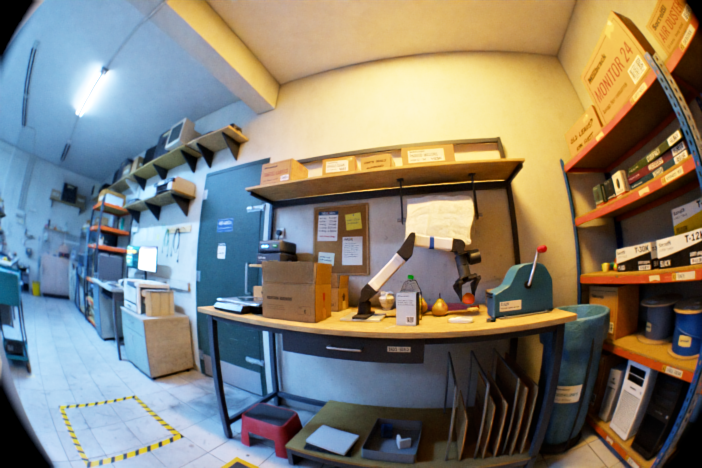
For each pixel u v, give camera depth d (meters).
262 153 2.070
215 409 1.263
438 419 1.120
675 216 0.422
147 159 2.524
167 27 0.952
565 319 0.651
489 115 1.574
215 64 1.452
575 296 1.170
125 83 1.546
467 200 1.250
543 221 1.339
